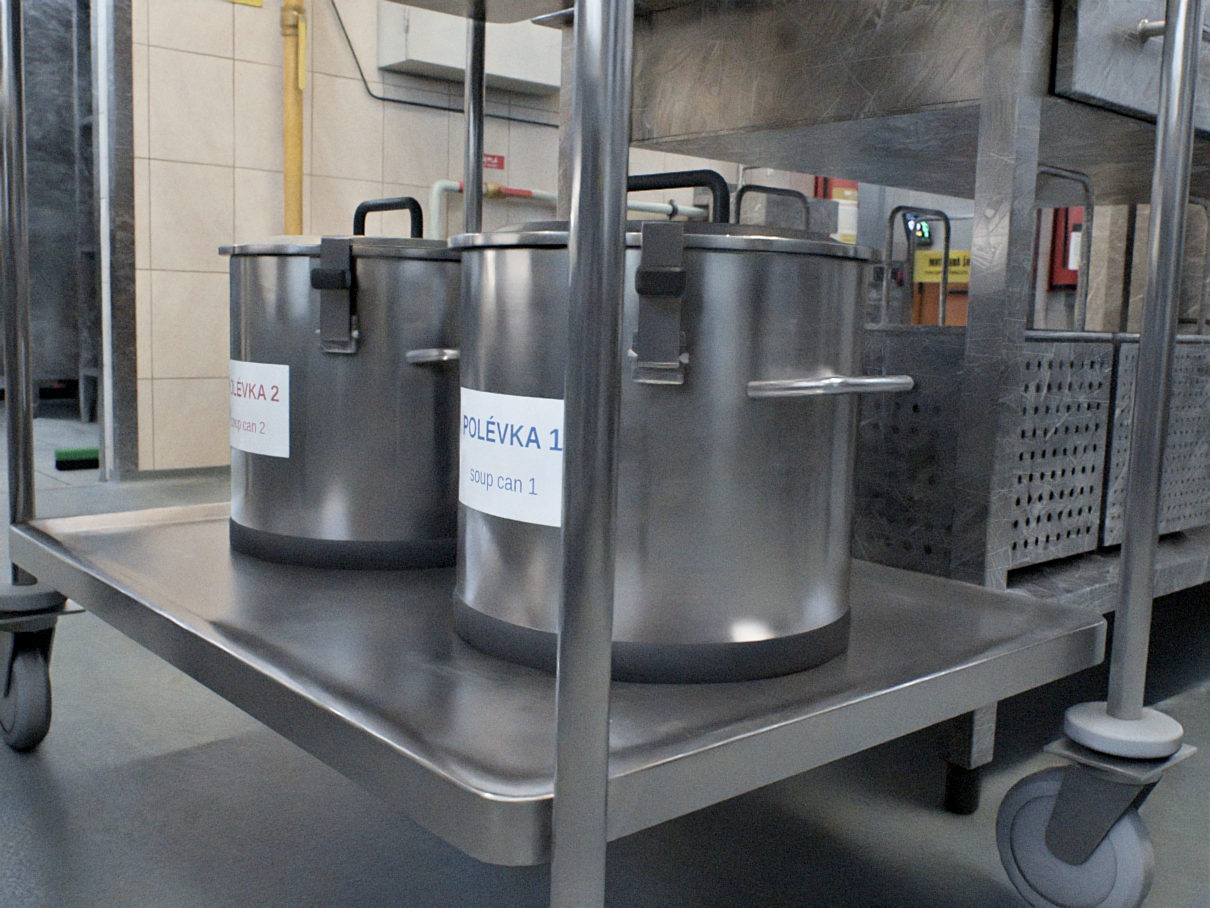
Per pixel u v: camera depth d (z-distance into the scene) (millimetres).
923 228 9277
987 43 1062
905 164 1564
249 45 2973
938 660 785
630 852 1041
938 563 1218
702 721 681
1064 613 930
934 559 1221
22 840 1022
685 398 725
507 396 766
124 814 1082
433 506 1045
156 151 2853
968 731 1120
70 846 1015
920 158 1500
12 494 1170
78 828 1050
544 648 763
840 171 1665
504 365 768
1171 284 843
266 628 843
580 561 507
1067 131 1246
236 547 1096
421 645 814
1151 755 857
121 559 1046
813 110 1261
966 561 1111
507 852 548
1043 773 938
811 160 1557
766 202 3809
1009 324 1074
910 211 1727
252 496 1067
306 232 3134
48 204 4281
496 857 550
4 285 1145
